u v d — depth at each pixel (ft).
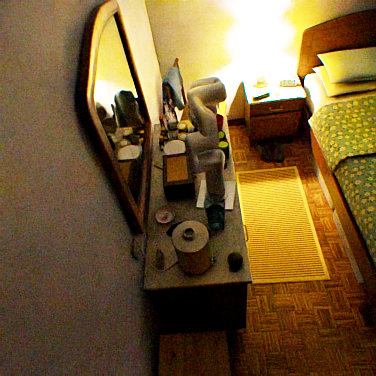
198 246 4.262
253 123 9.436
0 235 1.883
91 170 3.368
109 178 3.920
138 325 4.566
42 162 2.421
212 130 4.571
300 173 9.410
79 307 2.793
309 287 7.298
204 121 4.483
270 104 9.010
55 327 2.380
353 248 6.869
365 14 8.203
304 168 9.509
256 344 6.708
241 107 10.579
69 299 2.629
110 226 3.783
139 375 4.389
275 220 8.499
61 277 2.534
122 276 4.052
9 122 2.075
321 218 8.374
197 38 8.792
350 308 6.905
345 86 8.310
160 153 6.582
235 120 10.952
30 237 2.174
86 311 2.924
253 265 7.786
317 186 9.034
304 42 8.731
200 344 5.171
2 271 1.871
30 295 2.114
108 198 3.810
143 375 4.584
